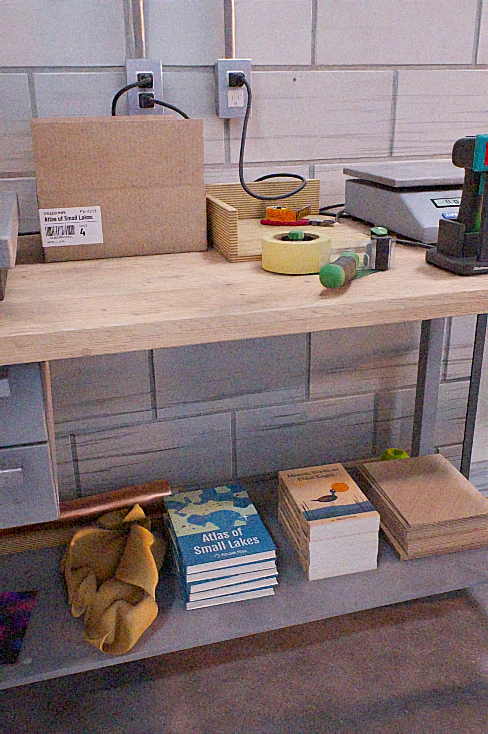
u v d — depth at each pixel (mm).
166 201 1237
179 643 1305
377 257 1118
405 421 1965
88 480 1758
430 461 1735
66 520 1620
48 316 926
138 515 1522
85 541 1496
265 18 1493
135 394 1711
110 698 1456
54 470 1033
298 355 1798
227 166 1585
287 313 952
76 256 1227
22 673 1242
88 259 1236
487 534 1554
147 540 1414
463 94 1678
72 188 1186
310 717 1405
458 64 1650
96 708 1433
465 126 1708
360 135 1641
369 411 1921
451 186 1424
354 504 1491
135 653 1284
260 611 1382
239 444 1843
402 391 1927
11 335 860
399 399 1933
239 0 1466
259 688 1475
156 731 1379
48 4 1374
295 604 1399
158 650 1295
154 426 1757
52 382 1642
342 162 1657
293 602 1405
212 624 1350
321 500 1507
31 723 1401
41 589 1452
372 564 1493
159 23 1440
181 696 1458
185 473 1829
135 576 1340
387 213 1384
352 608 1393
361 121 1630
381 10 1555
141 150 1189
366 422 1931
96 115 1468
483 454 2400
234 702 1442
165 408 1746
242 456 1859
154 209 1236
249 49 1506
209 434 1808
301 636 1614
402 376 1910
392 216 1365
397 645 1583
